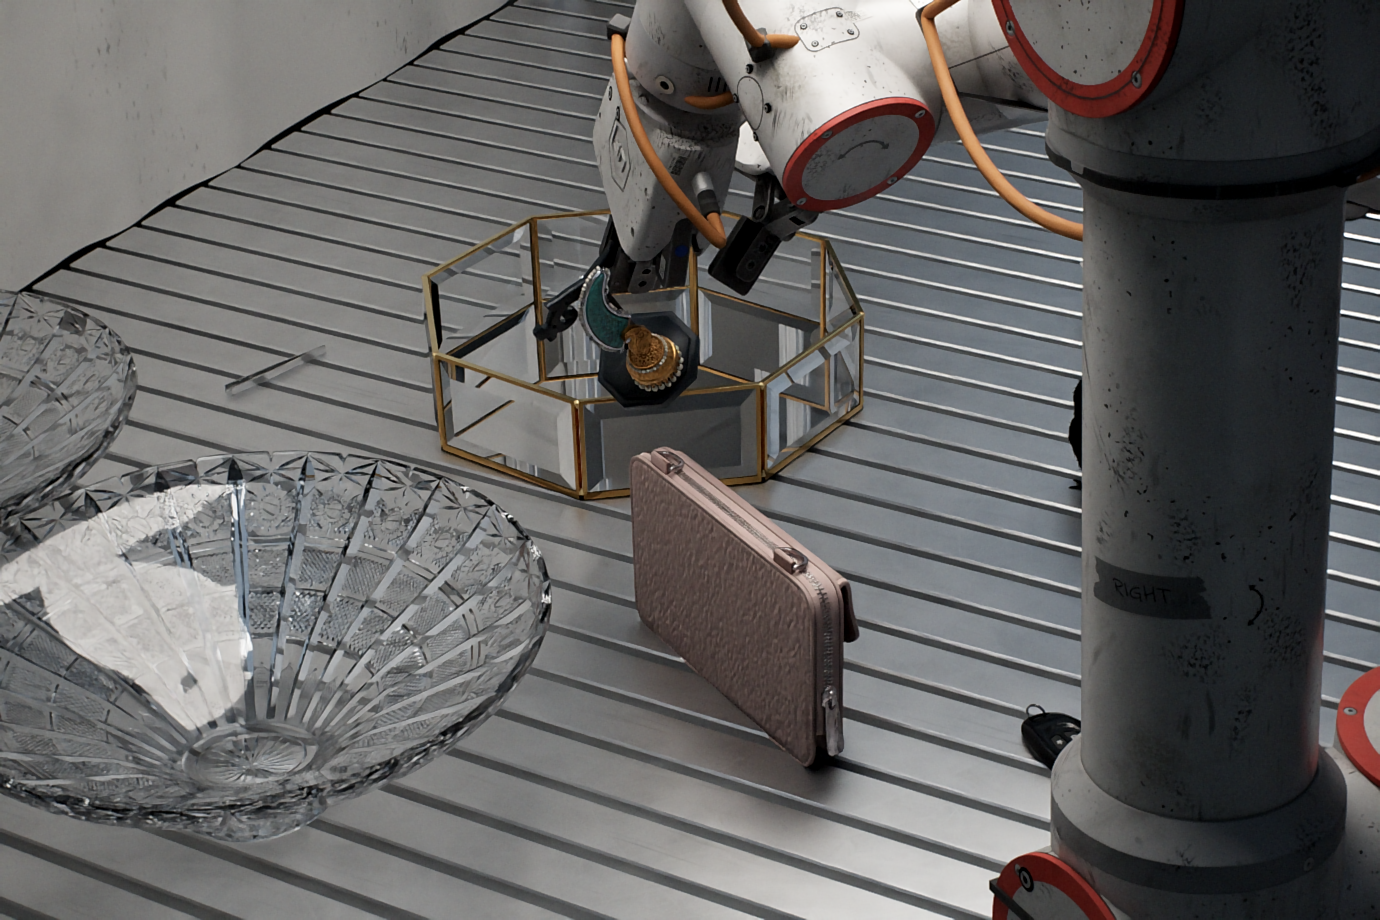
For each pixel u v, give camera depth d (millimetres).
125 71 2077
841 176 1210
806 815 1408
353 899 1362
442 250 2064
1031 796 1417
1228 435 875
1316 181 826
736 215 1924
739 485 1724
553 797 1428
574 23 2518
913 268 2012
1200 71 805
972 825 1396
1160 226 850
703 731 1479
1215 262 848
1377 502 1683
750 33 1162
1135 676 931
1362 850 997
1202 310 857
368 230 2102
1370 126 836
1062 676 1522
